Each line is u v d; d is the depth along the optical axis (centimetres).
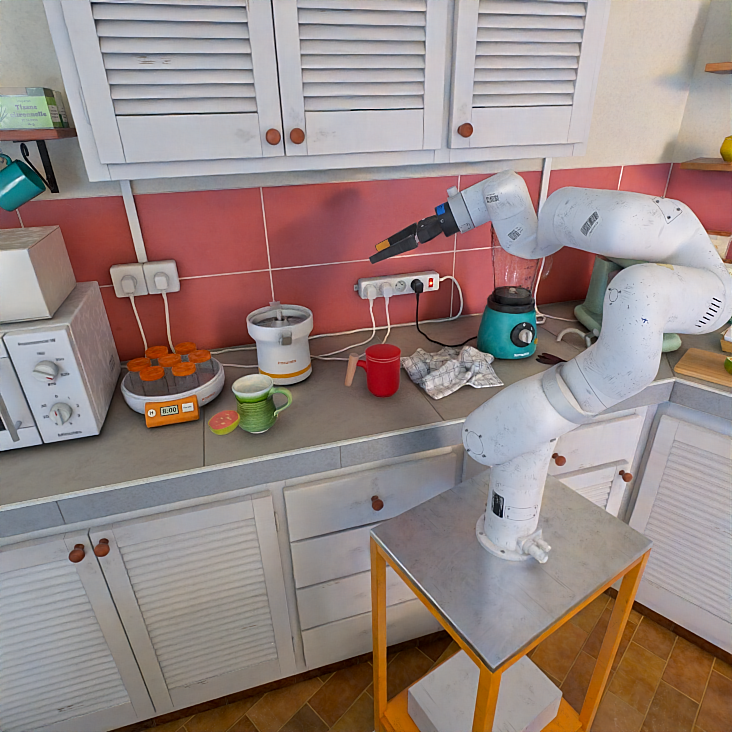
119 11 86.2
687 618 156.5
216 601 125.6
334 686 151.7
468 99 108.8
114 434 111.6
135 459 103.1
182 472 98.9
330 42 97.6
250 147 100.6
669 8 146.2
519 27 105.5
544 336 154.6
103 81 89.2
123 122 92.7
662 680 151.2
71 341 100.1
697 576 149.8
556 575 87.0
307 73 98.6
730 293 59.7
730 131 156.0
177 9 88.6
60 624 115.1
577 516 99.5
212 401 123.7
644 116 159.1
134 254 132.9
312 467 107.4
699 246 63.4
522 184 83.5
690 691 148.0
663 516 151.1
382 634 110.5
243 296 146.4
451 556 91.2
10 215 121.1
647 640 162.5
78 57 86.7
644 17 145.3
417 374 132.1
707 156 162.1
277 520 120.4
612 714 142.9
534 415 66.3
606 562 89.2
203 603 124.9
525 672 122.7
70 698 125.2
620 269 150.6
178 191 129.4
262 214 137.8
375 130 106.1
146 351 126.4
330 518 123.7
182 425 114.2
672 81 156.6
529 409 66.6
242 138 99.5
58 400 103.2
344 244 148.2
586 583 85.3
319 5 93.6
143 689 131.0
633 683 150.5
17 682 118.5
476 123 111.6
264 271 144.9
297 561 126.9
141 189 127.6
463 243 159.3
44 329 97.9
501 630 78.0
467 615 80.4
